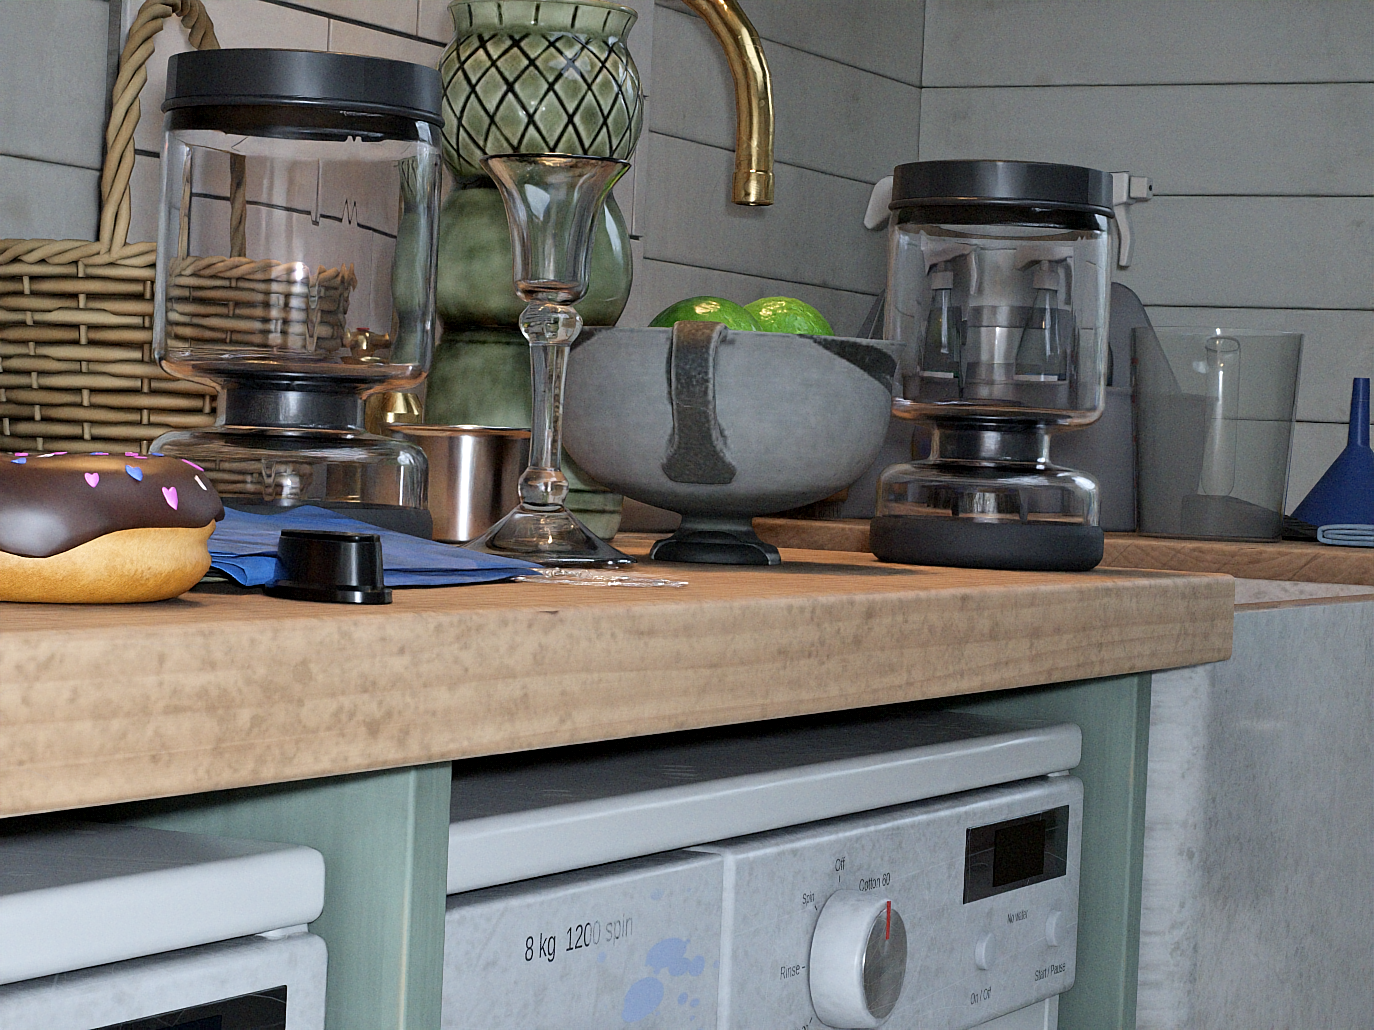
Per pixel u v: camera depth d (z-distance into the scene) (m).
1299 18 2.628
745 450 1.262
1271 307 2.640
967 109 2.757
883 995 1.208
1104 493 2.370
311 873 0.893
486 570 1.031
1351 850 1.768
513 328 1.503
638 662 0.942
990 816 1.358
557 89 1.491
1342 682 1.729
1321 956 1.725
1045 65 2.726
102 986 0.809
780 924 1.171
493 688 0.866
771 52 2.505
